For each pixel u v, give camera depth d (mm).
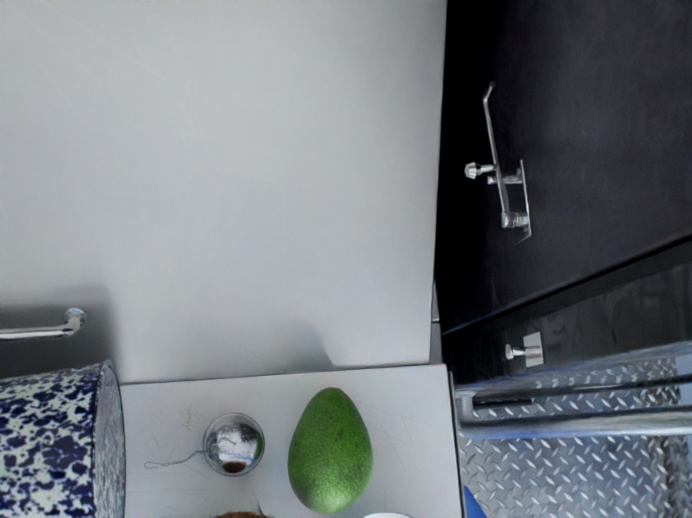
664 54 492
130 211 709
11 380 644
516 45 695
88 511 590
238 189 721
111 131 689
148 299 734
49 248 706
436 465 780
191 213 719
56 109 676
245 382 765
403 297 777
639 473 1863
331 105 716
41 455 592
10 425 602
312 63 703
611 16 548
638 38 518
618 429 598
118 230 712
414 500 771
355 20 700
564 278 628
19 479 590
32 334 686
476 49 783
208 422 753
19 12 651
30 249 703
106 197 703
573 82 602
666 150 494
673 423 531
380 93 720
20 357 727
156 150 699
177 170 707
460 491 783
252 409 762
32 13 653
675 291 492
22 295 713
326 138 723
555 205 638
